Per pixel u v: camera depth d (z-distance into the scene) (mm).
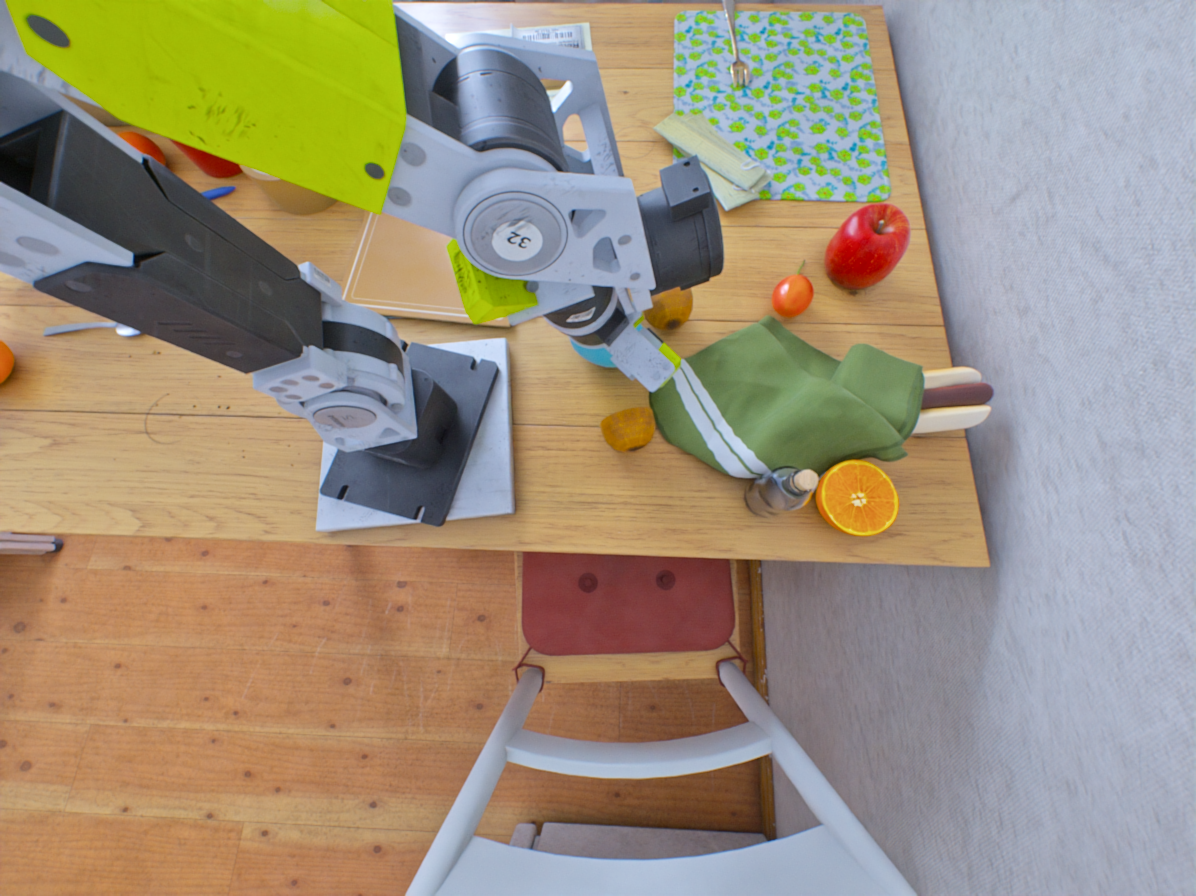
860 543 395
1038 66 377
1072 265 343
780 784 890
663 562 640
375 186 140
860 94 537
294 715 1030
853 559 391
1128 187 307
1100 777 313
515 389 441
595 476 416
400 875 943
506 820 967
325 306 257
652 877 302
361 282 468
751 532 399
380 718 1025
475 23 585
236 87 107
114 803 988
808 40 563
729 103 537
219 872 950
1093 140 331
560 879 298
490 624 1077
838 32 566
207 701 1041
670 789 977
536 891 284
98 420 440
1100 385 321
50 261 145
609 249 209
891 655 550
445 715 1025
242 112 112
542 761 427
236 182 519
